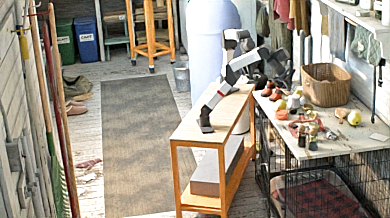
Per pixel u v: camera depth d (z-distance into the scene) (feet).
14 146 6.147
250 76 11.672
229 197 12.048
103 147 15.476
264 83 18.001
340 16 11.524
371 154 11.811
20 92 7.724
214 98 11.312
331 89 11.594
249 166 14.122
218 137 11.203
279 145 14.259
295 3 14.520
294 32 16.018
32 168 7.191
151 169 14.226
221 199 11.483
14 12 7.471
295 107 11.770
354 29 11.921
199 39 16.172
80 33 21.632
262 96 12.459
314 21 14.294
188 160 14.552
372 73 11.327
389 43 9.493
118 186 13.554
